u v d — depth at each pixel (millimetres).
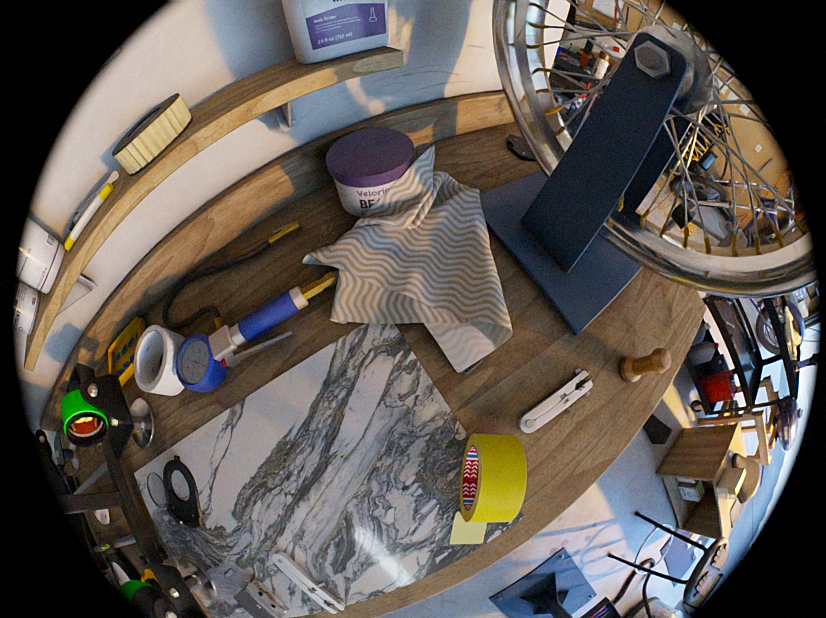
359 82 265
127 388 264
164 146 119
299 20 105
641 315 308
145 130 93
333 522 228
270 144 278
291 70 151
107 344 264
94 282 197
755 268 99
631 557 759
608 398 272
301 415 267
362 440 260
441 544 221
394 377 283
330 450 256
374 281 302
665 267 198
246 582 172
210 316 307
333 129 316
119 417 173
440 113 360
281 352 292
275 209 356
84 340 210
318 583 195
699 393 931
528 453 255
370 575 205
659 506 854
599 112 143
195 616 102
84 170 94
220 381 270
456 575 206
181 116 118
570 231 263
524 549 868
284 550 210
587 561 800
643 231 225
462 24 223
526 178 366
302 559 207
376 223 314
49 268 76
